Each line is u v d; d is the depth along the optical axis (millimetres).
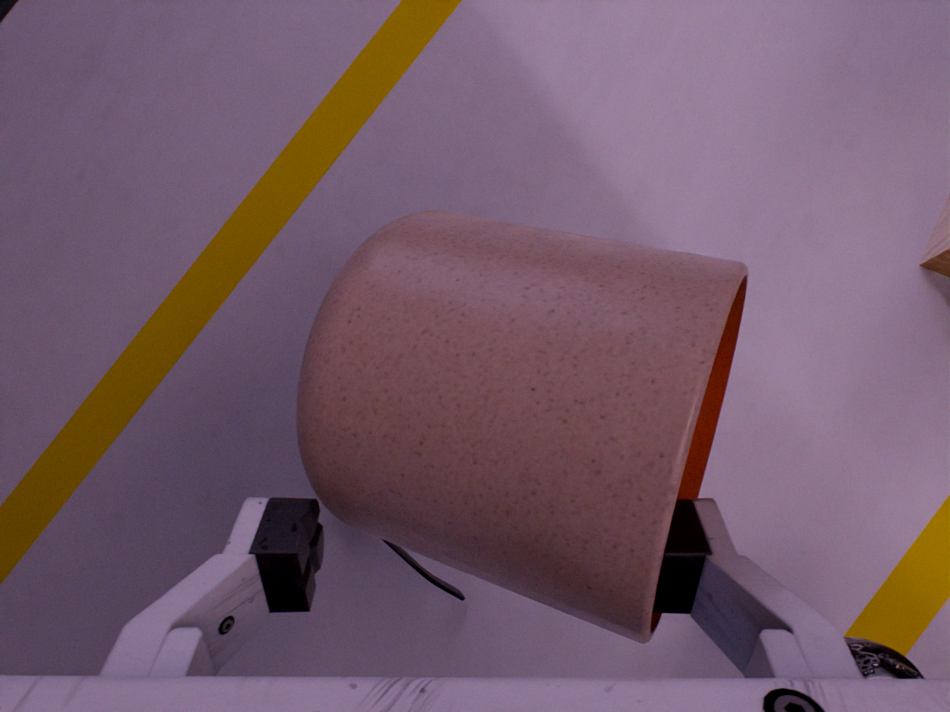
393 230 143
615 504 109
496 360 119
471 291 126
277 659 485
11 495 511
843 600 460
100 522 504
